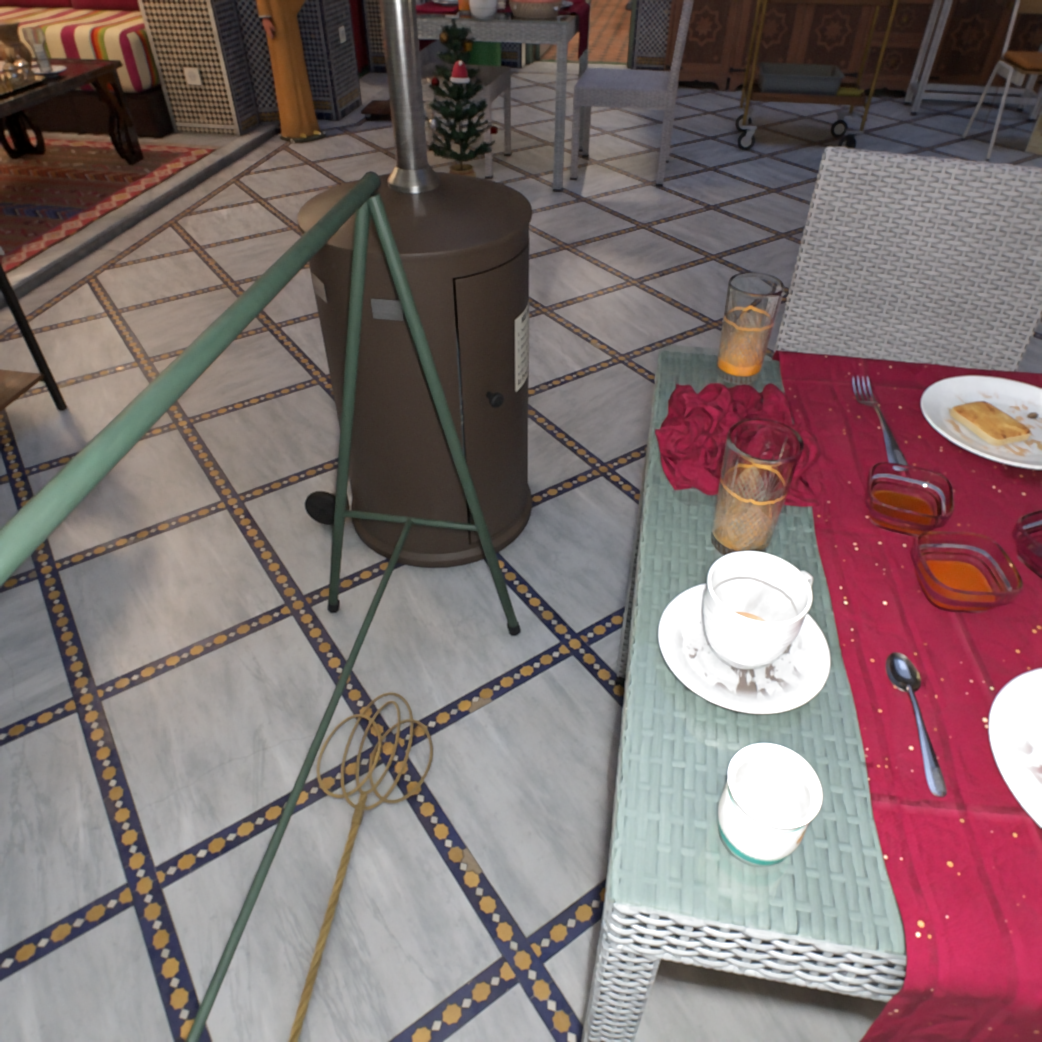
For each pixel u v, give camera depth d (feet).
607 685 5.140
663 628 2.203
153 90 14.409
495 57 19.821
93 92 14.274
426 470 5.399
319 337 8.886
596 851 4.275
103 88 12.398
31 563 6.009
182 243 11.052
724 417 2.980
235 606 5.670
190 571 5.948
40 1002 3.699
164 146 14.181
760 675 2.121
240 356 8.535
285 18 13.817
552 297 9.726
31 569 5.959
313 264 4.764
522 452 5.892
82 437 7.325
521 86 18.909
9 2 15.352
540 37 11.445
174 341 8.796
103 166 13.238
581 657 5.321
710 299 9.701
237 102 14.543
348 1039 3.588
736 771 1.753
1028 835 1.796
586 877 4.165
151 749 4.756
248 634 5.467
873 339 5.174
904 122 16.414
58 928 3.957
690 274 10.291
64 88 11.453
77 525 6.355
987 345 4.944
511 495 5.961
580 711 4.981
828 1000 3.719
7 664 5.253
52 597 5.734
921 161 4.532
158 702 5.022
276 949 3.884
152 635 5.455
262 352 8.606
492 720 4.926
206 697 5.053
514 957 3.861
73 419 7.561
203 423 7.516
